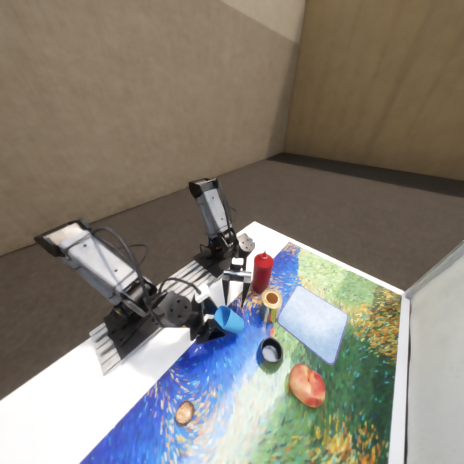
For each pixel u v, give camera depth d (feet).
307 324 2.057
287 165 16.967
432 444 1.168
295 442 1.340
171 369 1.713
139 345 1.853
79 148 7.175
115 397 1.553
